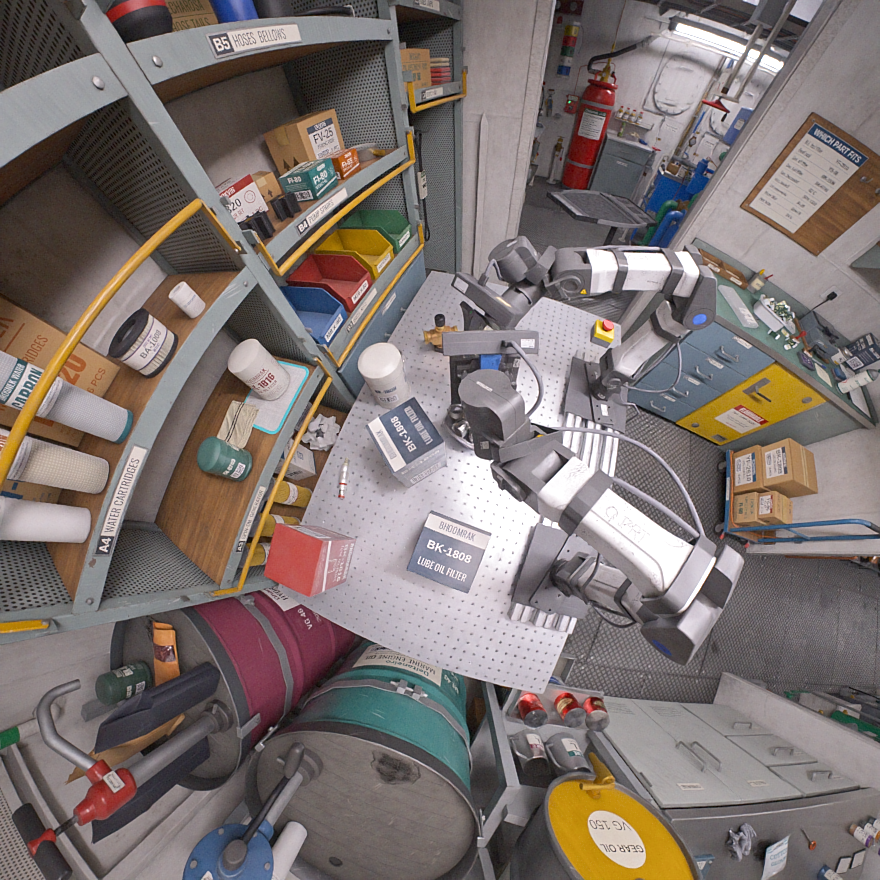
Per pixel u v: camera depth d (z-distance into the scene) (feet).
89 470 0.735
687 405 4.125
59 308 0.778
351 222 2.736
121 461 0.841
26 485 0.636
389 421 1.734
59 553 0.714
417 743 1.312
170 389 1.038
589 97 4.897
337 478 2.265
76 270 0.790
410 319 2.783
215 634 1.532
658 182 4.976
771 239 1.913
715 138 4.405
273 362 2.025
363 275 2.573
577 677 3.580
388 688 1.925
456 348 1.042
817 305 2.072
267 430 2.169
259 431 2.186
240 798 1.226
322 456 3.400
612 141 6.020
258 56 0.639
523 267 1.181
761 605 3.446
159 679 1.260
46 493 0.750
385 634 1.842
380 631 1.850
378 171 1.763
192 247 1.144
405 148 1.872
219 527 1.915
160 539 1.832
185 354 1.062
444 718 1.792
